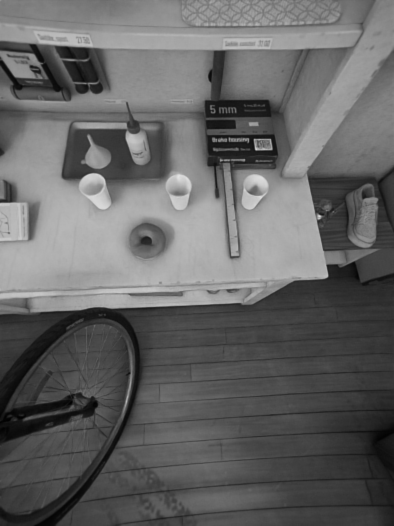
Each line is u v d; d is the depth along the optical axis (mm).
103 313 1019
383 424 1287
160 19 402
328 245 1129
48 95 706
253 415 1273
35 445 1203
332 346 1394
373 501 1192
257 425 1259
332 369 1357
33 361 751
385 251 1267
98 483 1166
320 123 566
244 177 756
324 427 1270
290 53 679
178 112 830
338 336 1413
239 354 1362
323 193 1215
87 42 397
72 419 833
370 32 408
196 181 745
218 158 732
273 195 740
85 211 700
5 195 678
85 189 653
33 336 1351
